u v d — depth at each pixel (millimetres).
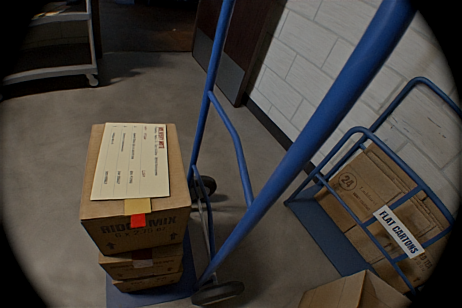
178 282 784
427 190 595
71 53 1416
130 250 466
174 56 2099
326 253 1013
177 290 764
